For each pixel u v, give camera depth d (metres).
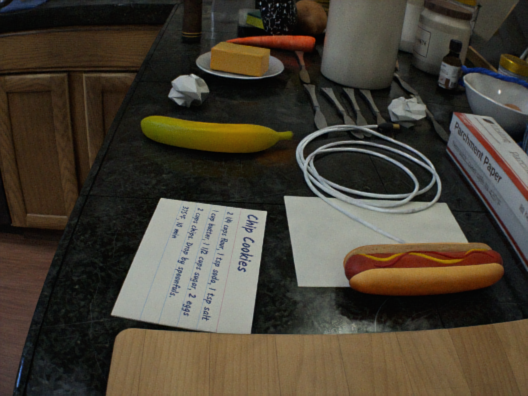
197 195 0.470
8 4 1.253
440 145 0.621
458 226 0.467
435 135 0.646
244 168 0.521
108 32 1.223
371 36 0.707
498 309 0.368
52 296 0.338
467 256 0.376
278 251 0.412
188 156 0.531
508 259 0.427
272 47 0.895
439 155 0.595
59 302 0.334
